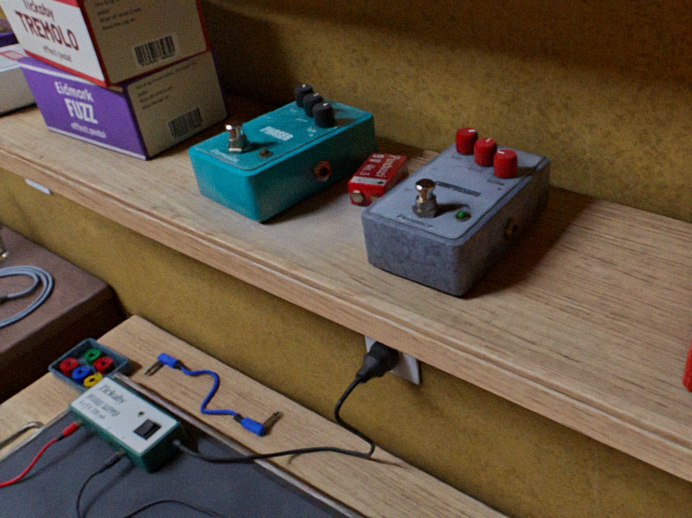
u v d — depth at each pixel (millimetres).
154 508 712
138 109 473
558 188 451
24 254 1096
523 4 402
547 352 324
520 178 385
